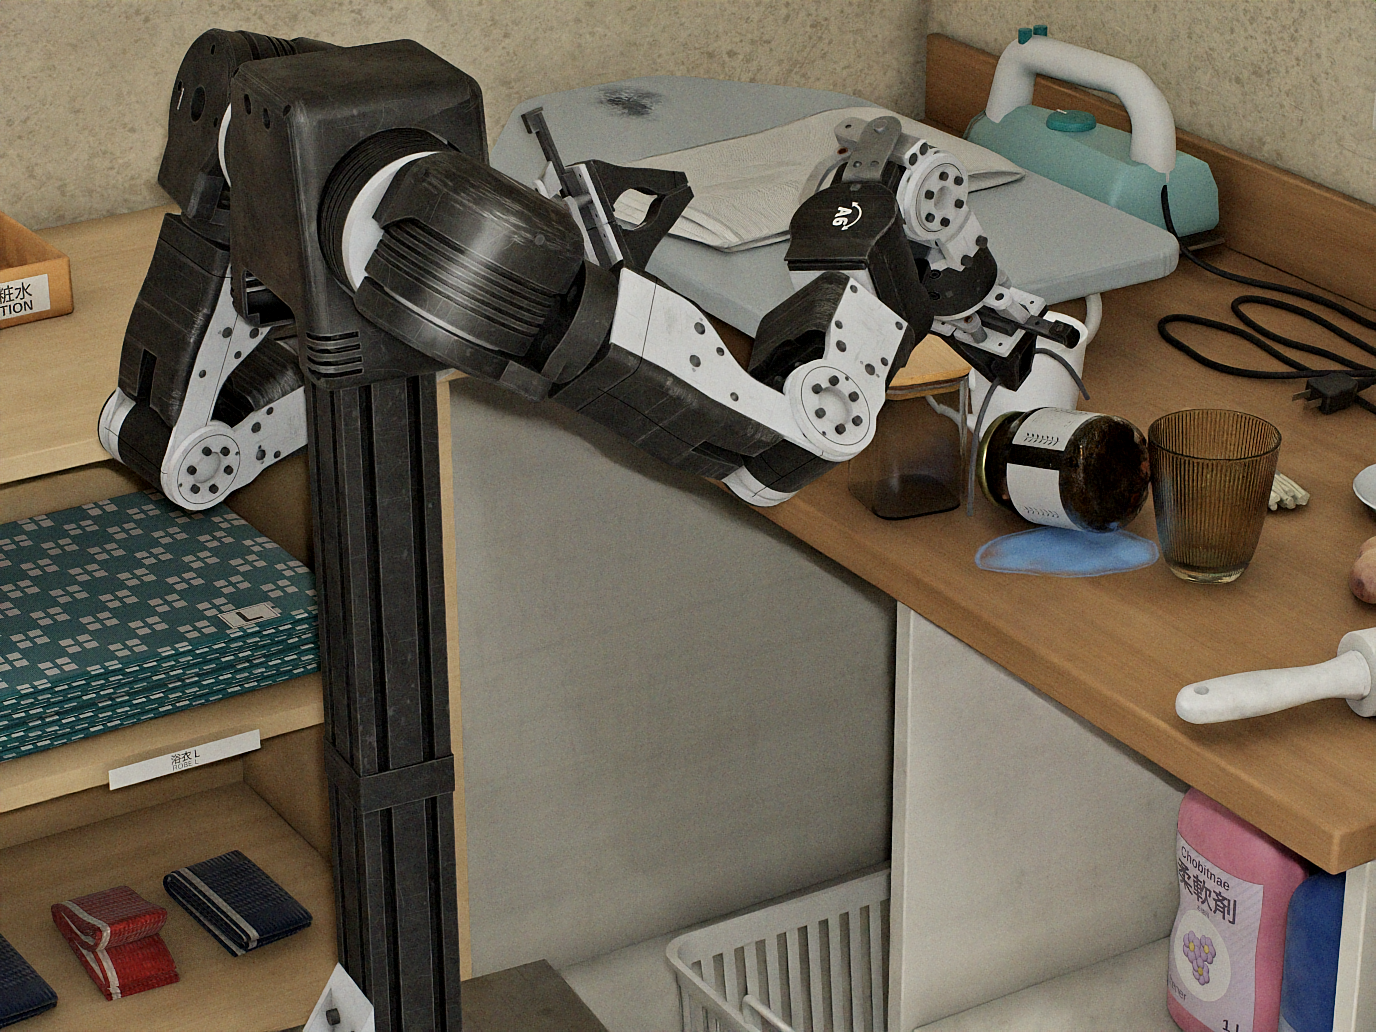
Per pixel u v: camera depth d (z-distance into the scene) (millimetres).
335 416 1936
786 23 2989
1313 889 2170
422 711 2038
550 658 3048
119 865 2812
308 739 2794
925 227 1994
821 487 2311
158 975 2643
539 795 3098
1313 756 1951
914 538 2233
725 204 2511
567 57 2878
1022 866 2401
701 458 1845
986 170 2589
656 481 3041
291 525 2720
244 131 1889
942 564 2196
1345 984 1942
